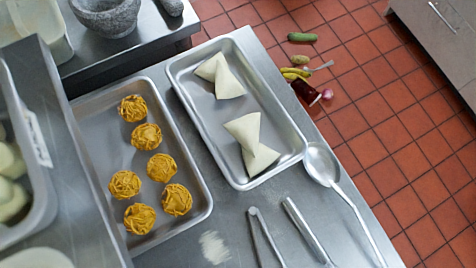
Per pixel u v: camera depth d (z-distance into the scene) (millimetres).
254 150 618
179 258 590
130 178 607
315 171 652
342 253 602
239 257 594
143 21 769
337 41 1804
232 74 682
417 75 1747
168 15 777
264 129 682
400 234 1448
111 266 280
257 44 757
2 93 313
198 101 700
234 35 764
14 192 275
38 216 230
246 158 637
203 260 590
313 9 1877
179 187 597
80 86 840
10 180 278
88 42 744
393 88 1712
